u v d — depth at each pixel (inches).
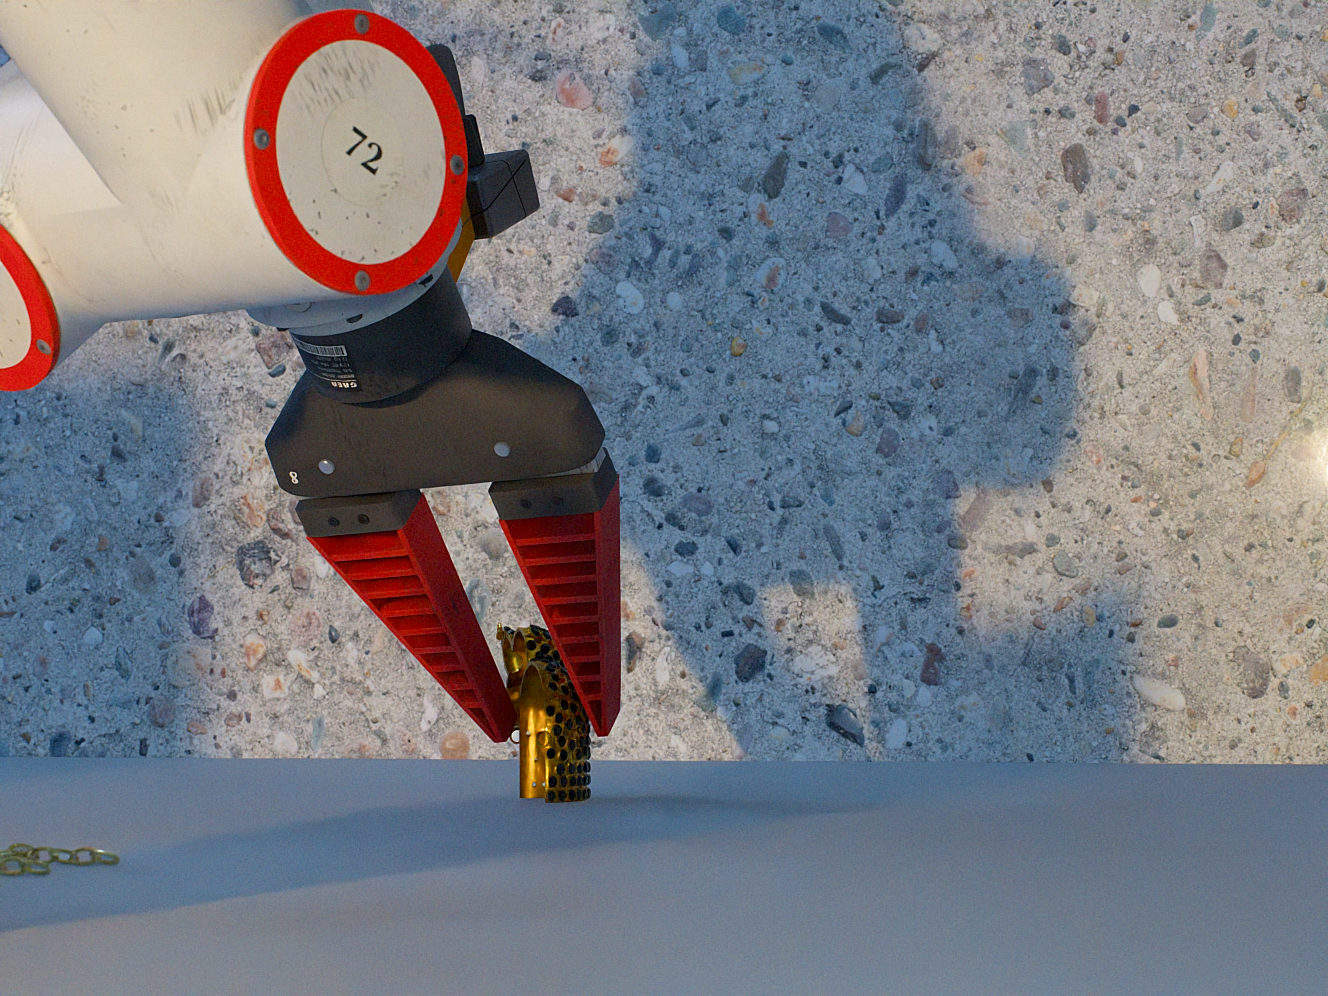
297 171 36.40
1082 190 61.92
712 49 64.38
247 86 36.20
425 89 37.78
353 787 53.79
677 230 64.49
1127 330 61.56
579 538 46.59
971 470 62.43
